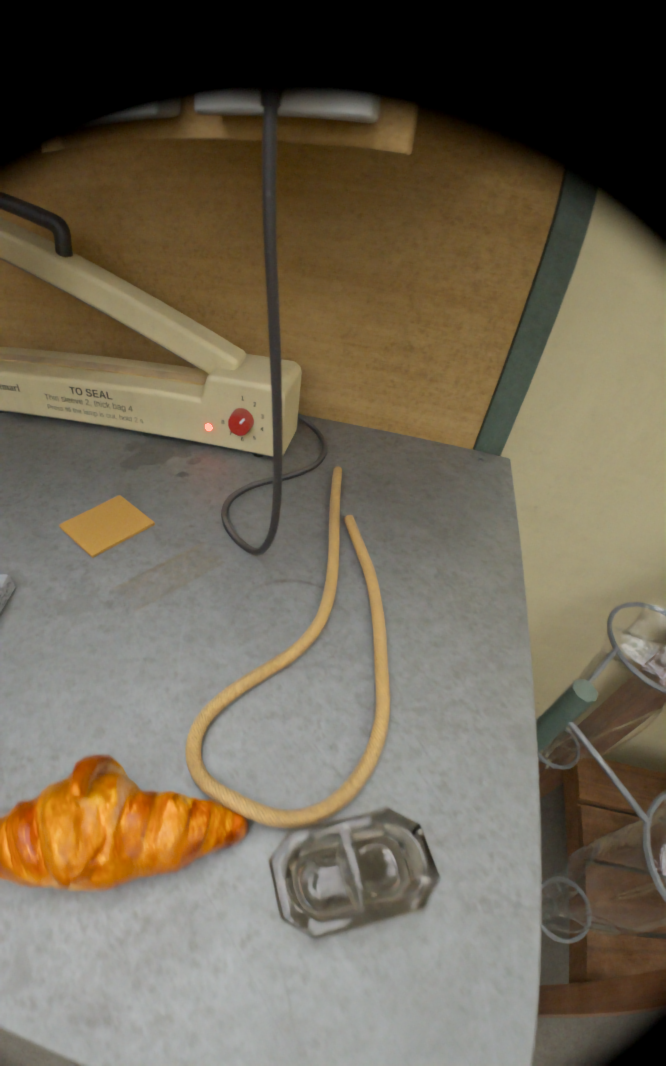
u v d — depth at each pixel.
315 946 0.245
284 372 0.489
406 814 0.294
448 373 0.526
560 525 0.704
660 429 0.554
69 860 0.220
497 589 0.427
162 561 0.423
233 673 0.352
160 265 0.510
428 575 0.432
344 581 0.421
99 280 0.444
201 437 0.531
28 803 0.248
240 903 0.256
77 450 0.530
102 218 0.480
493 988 0.233
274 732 0.324
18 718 0.318
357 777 0.296
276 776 0.305
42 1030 0.208
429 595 0.416
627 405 0.548
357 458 0.551
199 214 0.460
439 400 0.552
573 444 0.607
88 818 0.229
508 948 0.246
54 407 0.547
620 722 0.851
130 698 0.334
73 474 0.500
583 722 0.957
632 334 0.486
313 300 0.504
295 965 0.238
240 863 0.270
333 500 0.479
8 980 0.221
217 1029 0.217
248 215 0.451
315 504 0.489
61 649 0.356
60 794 0.241
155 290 0.534
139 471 0.509
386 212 0.420
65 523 0.442
